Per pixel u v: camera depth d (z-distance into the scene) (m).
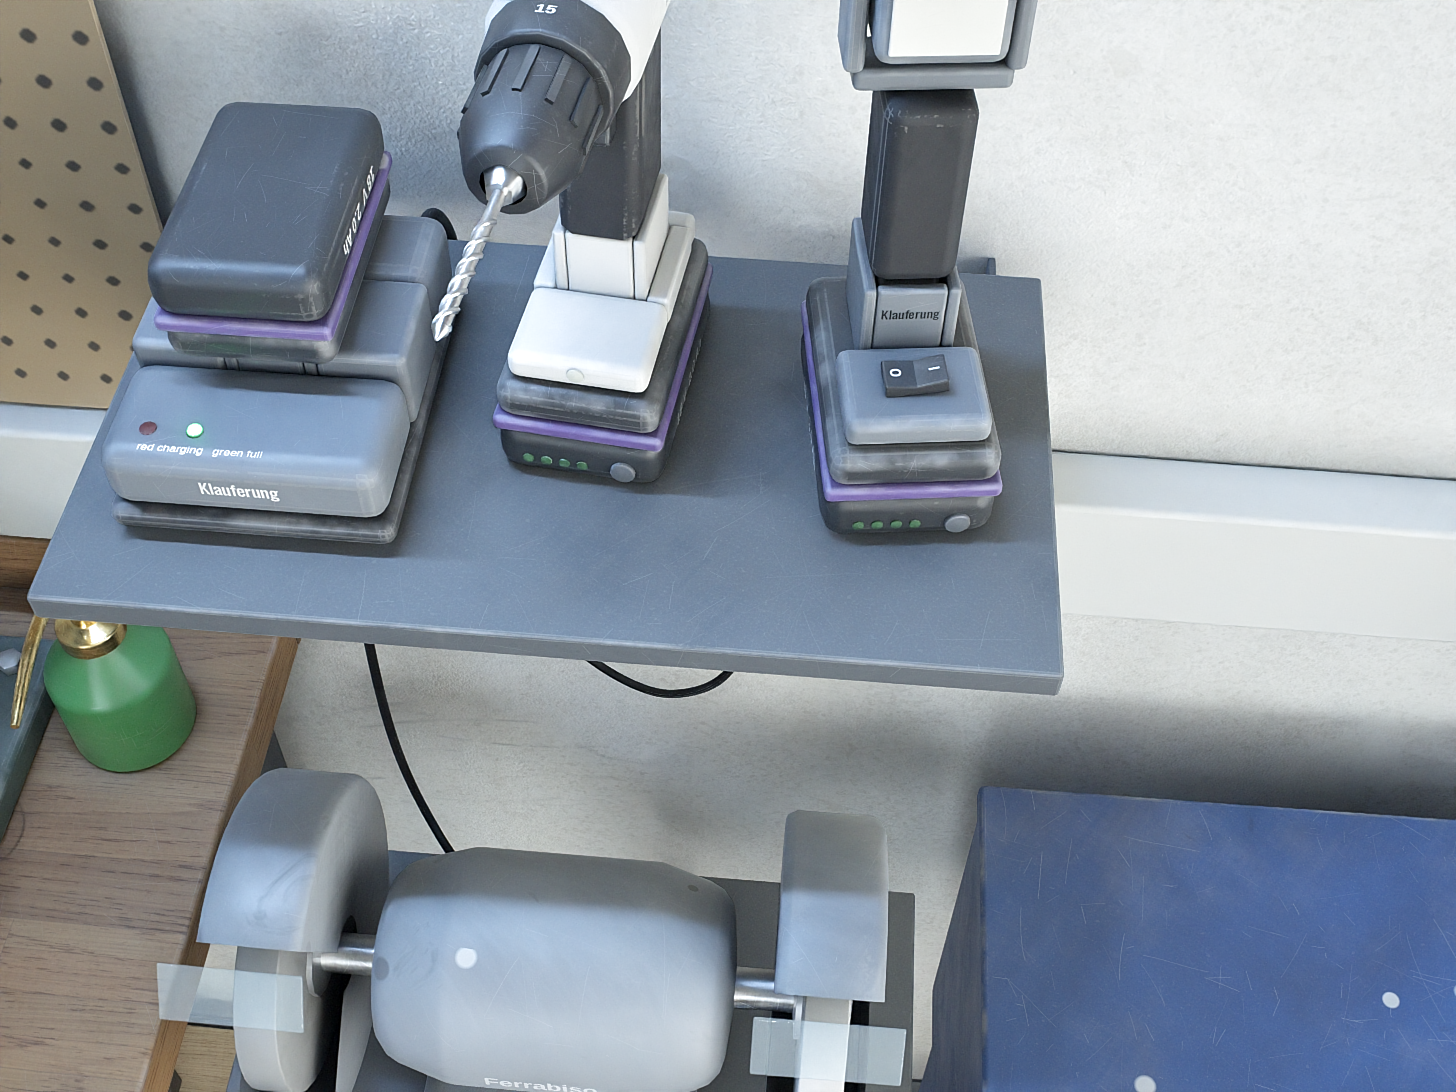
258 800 0.839
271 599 0.684
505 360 0.774
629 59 0.568
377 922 0.944
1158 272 0.846
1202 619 0.992
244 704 1.068
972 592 0.691
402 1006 0.822
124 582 0.689
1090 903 1.016
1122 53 0.749
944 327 0.685
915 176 0.625
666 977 0.816
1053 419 0.935
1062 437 0.946
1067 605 0.992
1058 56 0.753
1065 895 1.019
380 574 0.693
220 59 0.792
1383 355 0.876
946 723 1.181
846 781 1.253
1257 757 1.182
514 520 0.713
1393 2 0.716
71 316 0.902
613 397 0.690
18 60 0.772
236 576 0.692
